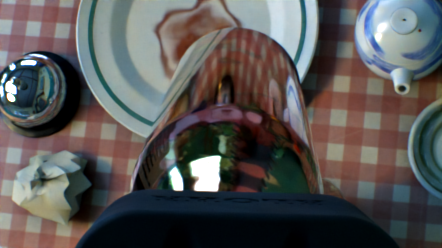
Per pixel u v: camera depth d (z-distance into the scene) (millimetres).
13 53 881
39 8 884
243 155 302
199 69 415
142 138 841
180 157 306
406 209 786
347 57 820
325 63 822
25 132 859
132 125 825
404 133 798
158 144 325
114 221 120
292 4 821
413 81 805
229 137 310
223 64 411
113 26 853
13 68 831
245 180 292
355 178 799
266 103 351
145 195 136
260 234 121
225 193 142
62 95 839
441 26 746
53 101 830
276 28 828
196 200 134
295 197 139
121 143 844
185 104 353
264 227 120
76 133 854
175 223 120
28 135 858
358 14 778
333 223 120
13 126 862
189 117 330
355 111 810
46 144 858
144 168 322
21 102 823
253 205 128
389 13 746
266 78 397
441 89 799
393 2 749
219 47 457
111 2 855
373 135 803
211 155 301
